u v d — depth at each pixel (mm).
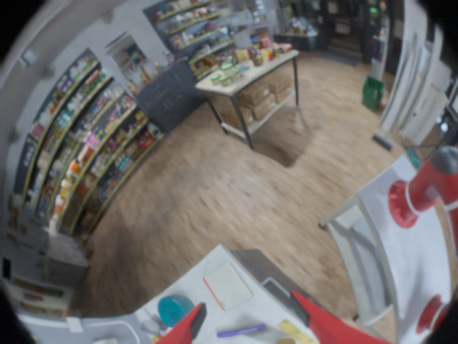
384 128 1034
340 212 578
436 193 106
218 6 1474
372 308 340
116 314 1008
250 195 1301
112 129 1551
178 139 2089
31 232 883
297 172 1247
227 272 303
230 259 326
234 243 1144
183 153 1886
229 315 252
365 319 335
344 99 1437
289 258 945
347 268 604
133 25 1025
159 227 1464
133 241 1498
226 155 1612
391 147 883
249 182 1365
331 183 1086
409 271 165
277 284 335
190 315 56
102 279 1363
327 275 771
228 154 1609
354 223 664
